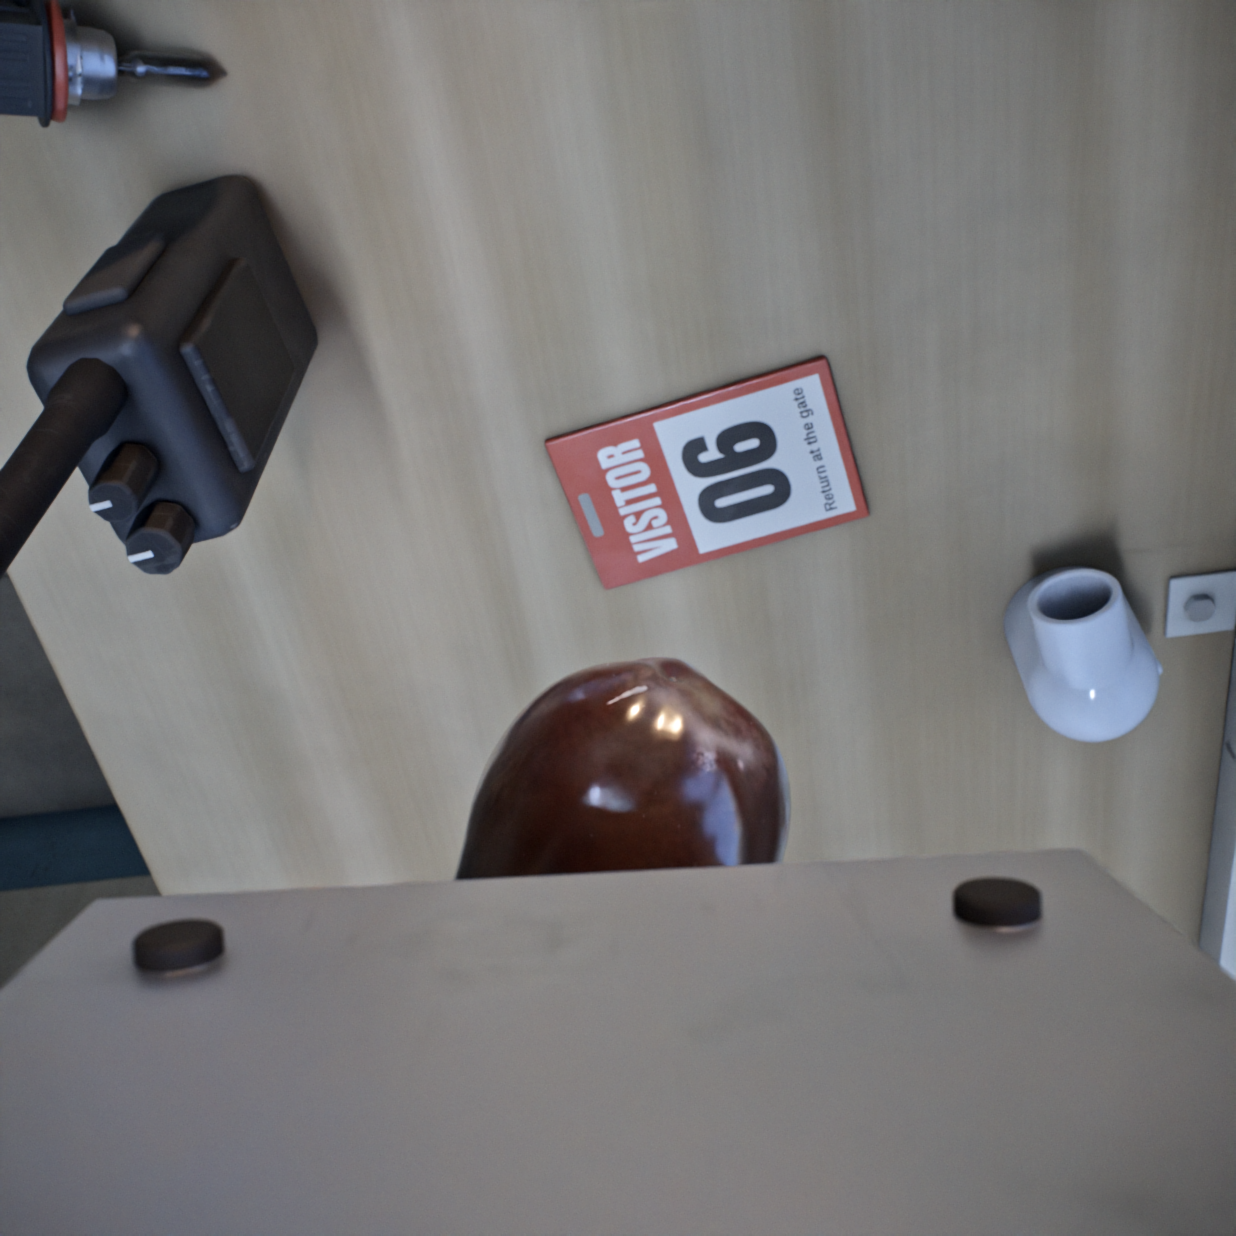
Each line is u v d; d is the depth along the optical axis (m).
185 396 0.317
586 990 0.089
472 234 0.405
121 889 1.432
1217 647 0.489
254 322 0.356
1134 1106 0.071
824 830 0.538
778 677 0.496
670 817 0.145
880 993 0.086
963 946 0.093
